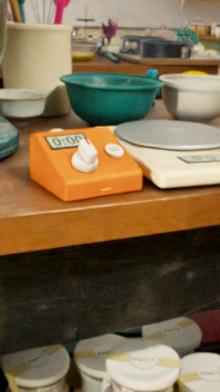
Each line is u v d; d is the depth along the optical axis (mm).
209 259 683
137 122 772
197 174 584
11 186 578
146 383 716
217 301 714
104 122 829
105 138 603
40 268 588
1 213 502
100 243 608
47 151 558
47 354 861
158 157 624
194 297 695
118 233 552
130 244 625
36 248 520
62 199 541
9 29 894
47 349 872
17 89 900
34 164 589
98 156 574
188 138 688
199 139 685
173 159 618
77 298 621
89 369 850
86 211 528
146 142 659
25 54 895
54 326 622
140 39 2224
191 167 590
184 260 667
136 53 2245
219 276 700
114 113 813
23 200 538
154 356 772
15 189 569
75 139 584
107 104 804
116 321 656
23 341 612
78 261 604
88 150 534
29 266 582
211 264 687
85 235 537
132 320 666
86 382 878
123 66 1871
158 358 768
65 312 621
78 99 823
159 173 574
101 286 629
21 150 721
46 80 912
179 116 916
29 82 909
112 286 636
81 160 542
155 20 6104
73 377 980
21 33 887
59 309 616
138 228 560
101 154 578
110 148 584
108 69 1853
